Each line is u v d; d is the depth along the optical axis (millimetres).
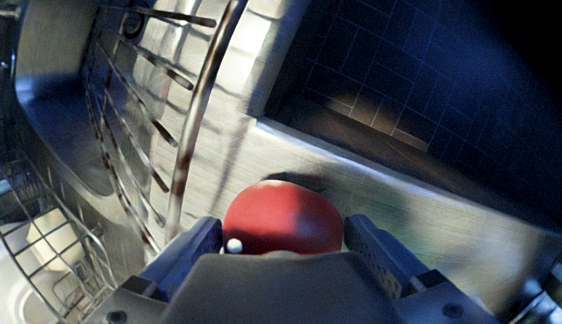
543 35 863
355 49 969
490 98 986
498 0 860
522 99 974
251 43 115
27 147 144
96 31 272
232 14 65
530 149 1039
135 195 132
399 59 971
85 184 140
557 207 1176
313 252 69
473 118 1012
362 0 923
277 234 70
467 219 135
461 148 1046
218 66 71
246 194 89
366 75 990
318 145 132
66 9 187
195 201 134
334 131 346
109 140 220
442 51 952
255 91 121
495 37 913
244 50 116
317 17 527
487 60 945
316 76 997
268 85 126
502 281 162
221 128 124
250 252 67
